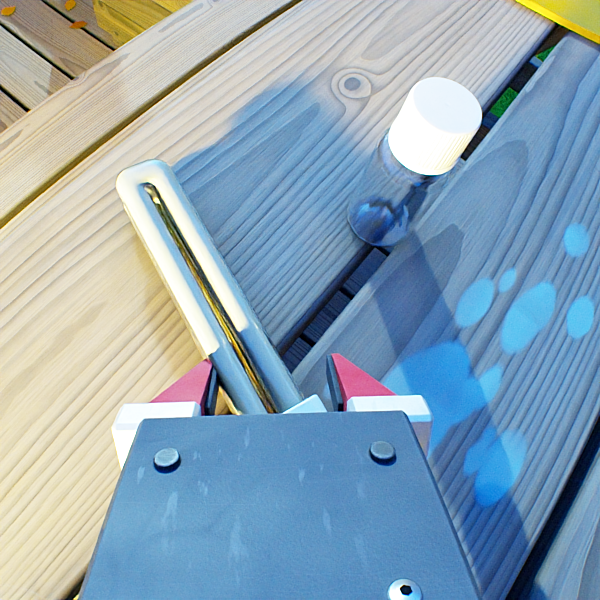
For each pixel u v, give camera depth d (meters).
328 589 0.076
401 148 0.173
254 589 0.076
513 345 0.220
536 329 0.224
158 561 0.081
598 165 0.273
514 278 0.233
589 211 0.258
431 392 0.206
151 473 0.102
